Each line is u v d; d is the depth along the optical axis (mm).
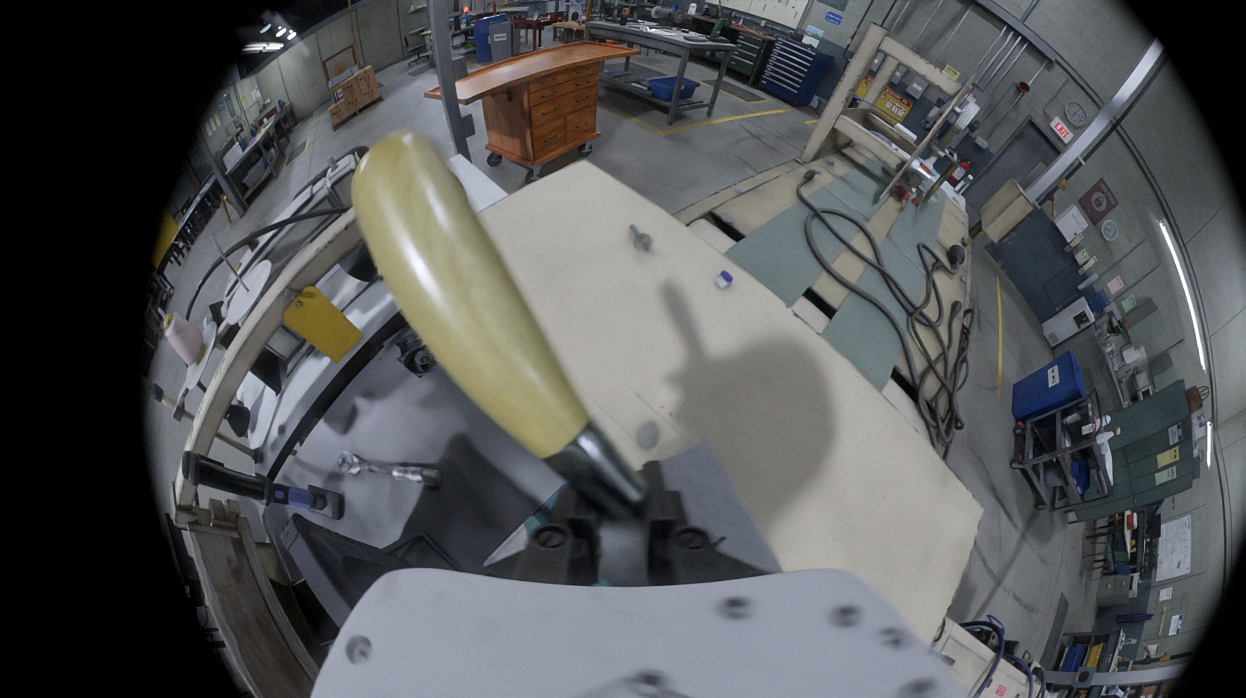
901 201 903
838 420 421
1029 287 3236
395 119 1856
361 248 309
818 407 421
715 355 414
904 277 682
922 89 2493
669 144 2257
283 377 297
